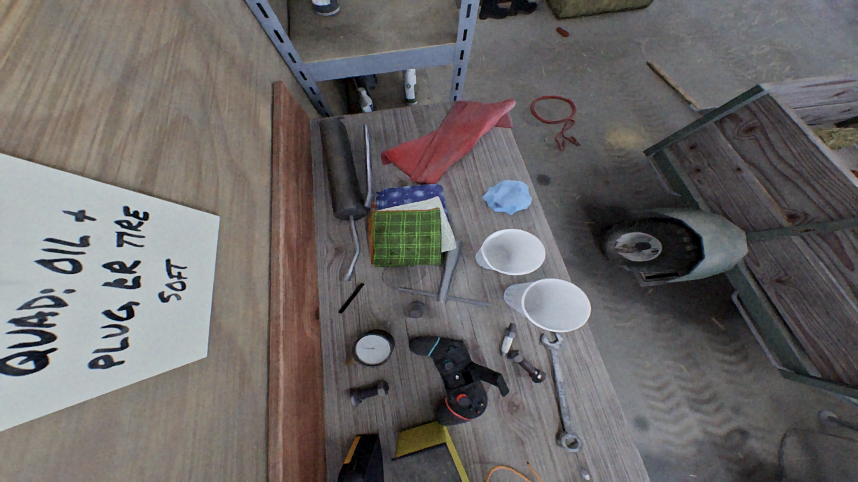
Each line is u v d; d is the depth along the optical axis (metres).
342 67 0.452
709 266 0.788
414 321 0.327
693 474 0.926
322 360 0.317
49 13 0.132
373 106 0.870
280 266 0.270
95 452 0.117
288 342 0.255
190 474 0.155
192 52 0.225
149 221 0.158
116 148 0.150
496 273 0.341
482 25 1.815
